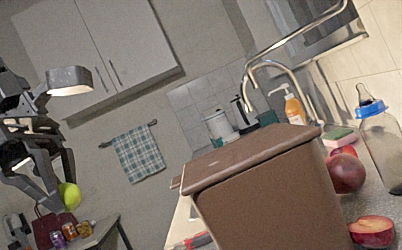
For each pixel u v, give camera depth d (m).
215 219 0.373
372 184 0.580
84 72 0.399
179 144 2.291
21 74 2.314
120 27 1.963
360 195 0.560
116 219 2.208
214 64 2.259
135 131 2.228
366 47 0.754
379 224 0.403
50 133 0.469
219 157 0.457
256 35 1.817
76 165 2.325
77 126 2.314
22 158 0.361
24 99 0.398
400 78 0.683
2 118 0.338
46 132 0.465
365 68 0.800
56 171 2.333
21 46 2.305
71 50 1.980
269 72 1.822
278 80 1.677
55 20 1.976
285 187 0.370
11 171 0.373
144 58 1.965
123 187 2.319
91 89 0.424
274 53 1.817
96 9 1.964
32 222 2.163
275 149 0.364
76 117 2.180
